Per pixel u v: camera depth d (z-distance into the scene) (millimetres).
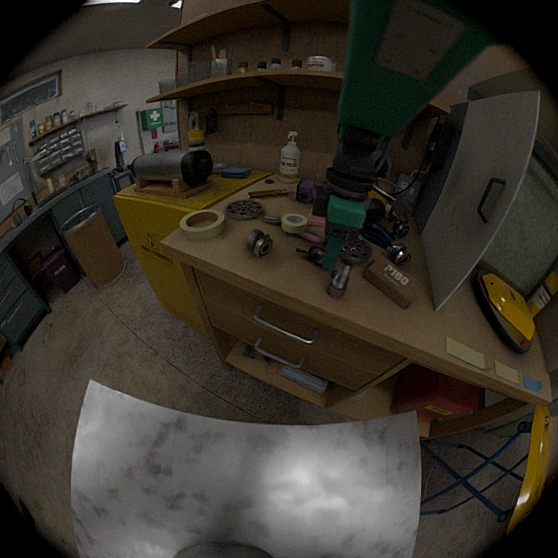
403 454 192
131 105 1320
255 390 1009
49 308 1102
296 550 93
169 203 542
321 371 531
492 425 509
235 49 384
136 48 678
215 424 232
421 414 606
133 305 1314
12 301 661
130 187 685
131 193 626
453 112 250
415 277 368
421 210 525
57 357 882
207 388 990
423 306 313
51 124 556
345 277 285
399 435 216
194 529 109
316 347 451
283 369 839
